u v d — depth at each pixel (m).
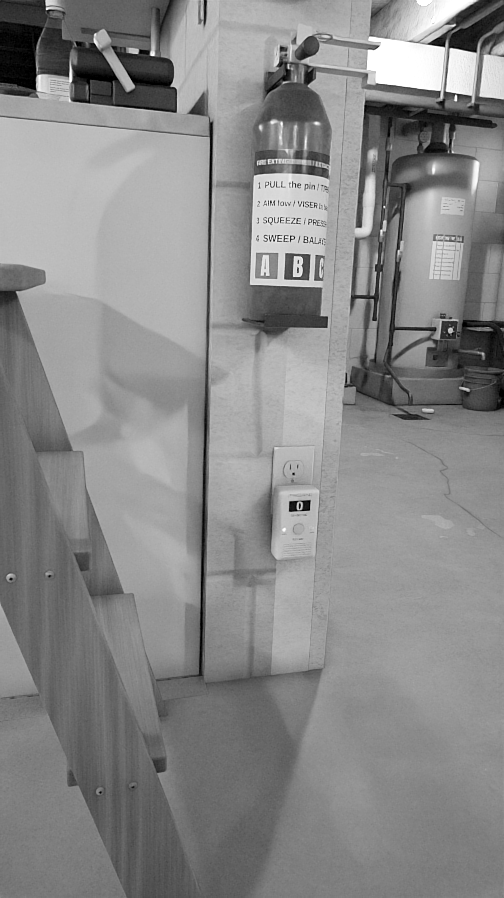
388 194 4.303
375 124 3.505
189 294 0.993
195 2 1.049
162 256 0.969
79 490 0.739
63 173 0.908
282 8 0.912
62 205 0.918
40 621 0.558
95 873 0.768
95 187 0.923
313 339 1.040
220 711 1.067
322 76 0.948
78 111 0.895
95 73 0.915
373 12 3.179
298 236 0.874
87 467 1.015
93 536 0.946
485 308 4.691
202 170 0.955
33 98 0.877
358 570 1.618
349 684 1.153
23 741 0.980
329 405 1.075
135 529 1.060
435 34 2.802
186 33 1.132
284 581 1.132
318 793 0.903
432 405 3.972
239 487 1.068
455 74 2.977
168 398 1.023
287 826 0.846
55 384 0.973
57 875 0.764
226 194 0.952
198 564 1.104
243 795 0.894
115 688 0.592
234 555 1.095
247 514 1.084
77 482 0.767
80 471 0.811
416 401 3.947
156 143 0.930
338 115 0.967
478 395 3.824
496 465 2.652
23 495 0.529
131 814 0.629
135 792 0.624
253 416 1.045
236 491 1.069
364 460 2.648
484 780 0.939
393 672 1.194
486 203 4.499
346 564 1.650
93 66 0.909
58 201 0.915
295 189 0.858
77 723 0.590
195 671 1.152
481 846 0.827
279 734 1.018
